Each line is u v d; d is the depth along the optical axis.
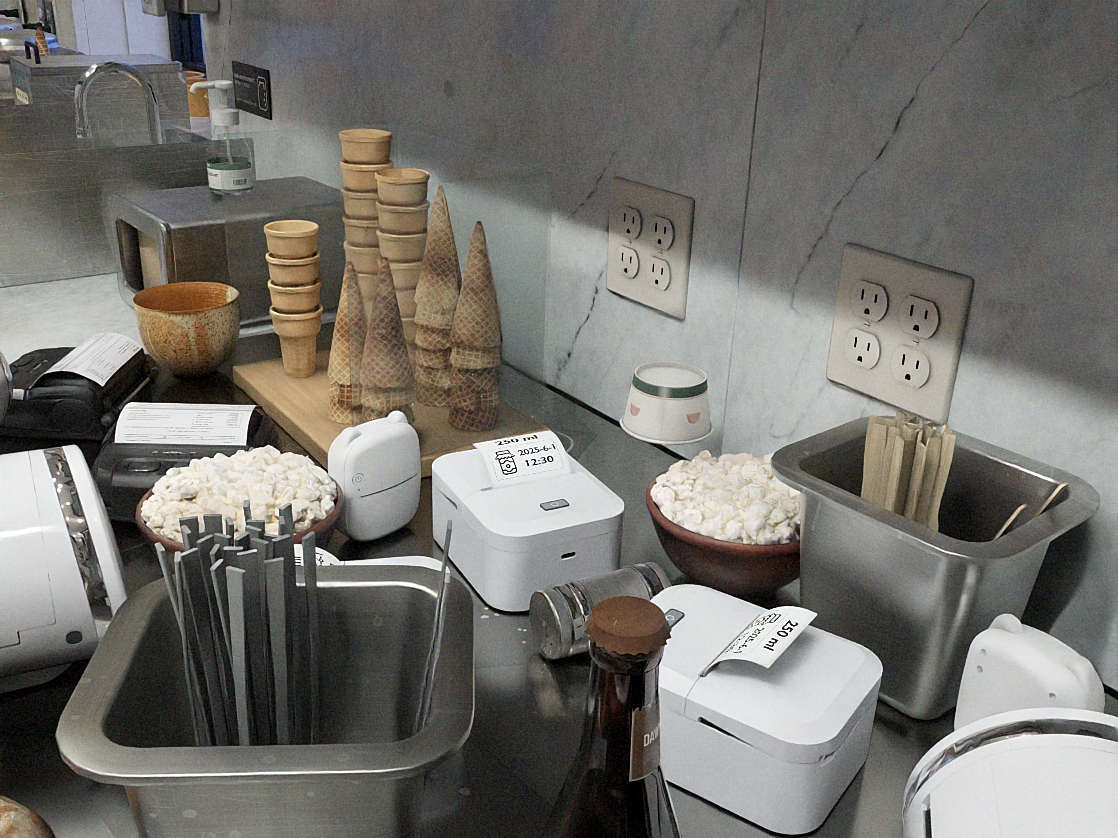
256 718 0.505
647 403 0.918
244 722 0.492
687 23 0.960
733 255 0.973
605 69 1.060
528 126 1.181
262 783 0.472
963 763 0.500
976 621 0.684
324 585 0.577
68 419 1.060
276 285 1.158
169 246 1.293
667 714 0.648
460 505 0.851
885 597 0.701
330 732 0.604
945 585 0.664
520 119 1.190
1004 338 0.775
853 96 0.836
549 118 1.148
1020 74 0.726
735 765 0.629
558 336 1.216
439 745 0.465
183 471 0.836
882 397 0.866
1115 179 0.690
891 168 0.822
